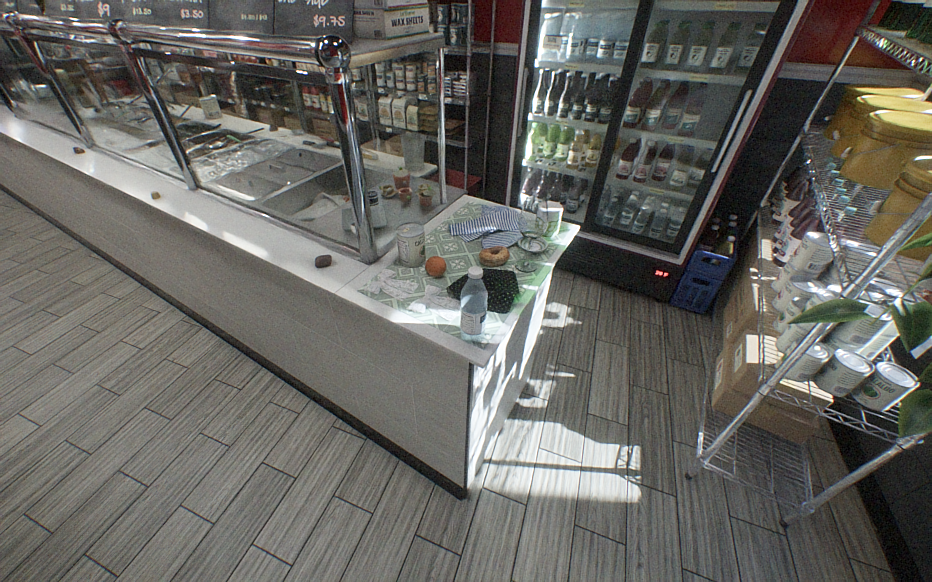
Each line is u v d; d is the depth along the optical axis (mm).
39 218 3325
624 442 1670
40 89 2644
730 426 1300
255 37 926
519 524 1425
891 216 991
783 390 1431
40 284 2596
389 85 2871
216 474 1582
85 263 2784
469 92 2532
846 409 1667
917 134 1168
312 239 1302
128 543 1392
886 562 1320
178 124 2359
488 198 3333
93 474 1588
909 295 1121
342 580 1299
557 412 1789
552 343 2125
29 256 2864
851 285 901
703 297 2225
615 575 1300
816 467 1576
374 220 1385
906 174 970
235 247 1286
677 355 2047
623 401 1831
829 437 1677
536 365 2006
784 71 1919
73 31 1410
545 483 1539
